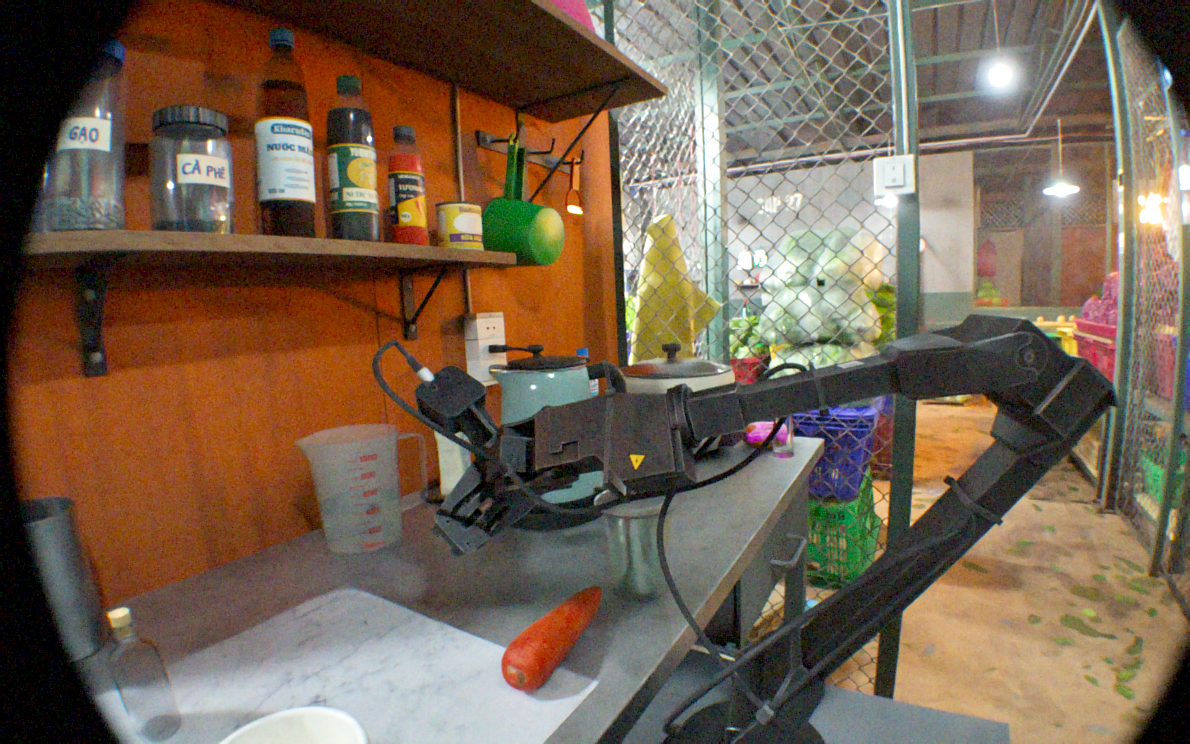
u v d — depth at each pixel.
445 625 0.500
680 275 1.498
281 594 0.556
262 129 0.602
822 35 4.134
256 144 0.611
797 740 0.410
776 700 0.333
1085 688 1.285
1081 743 1.096
